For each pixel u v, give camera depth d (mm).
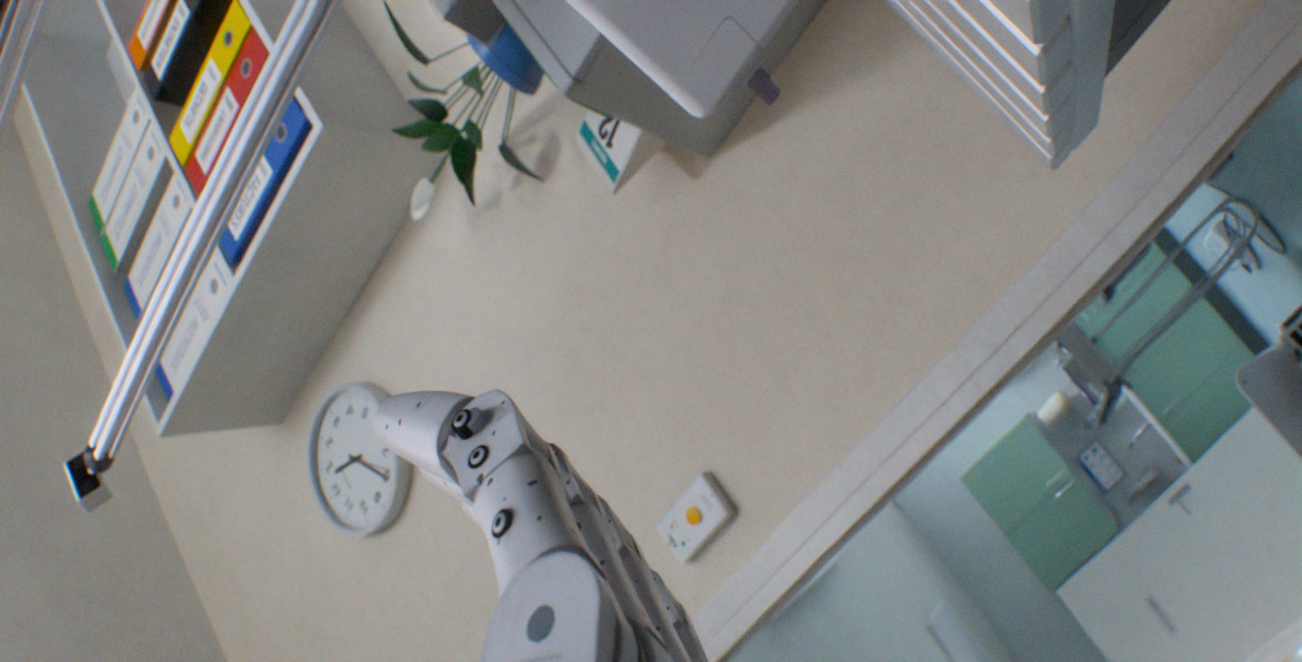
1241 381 3509
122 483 2212
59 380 2263
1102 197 1111
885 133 1267
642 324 1484
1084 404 6227
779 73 1351
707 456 1421
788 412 1347
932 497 6785
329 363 1900
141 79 1803
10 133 2701
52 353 2300
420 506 1761
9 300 2298
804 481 1334
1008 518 6197
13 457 2020
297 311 1745
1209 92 1042
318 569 1924
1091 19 219
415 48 1407
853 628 4804
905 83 1252
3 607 1784
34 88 2071
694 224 1430
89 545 2029
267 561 2018
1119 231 1101
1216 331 5320
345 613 1879
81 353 2376
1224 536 5113
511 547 106
